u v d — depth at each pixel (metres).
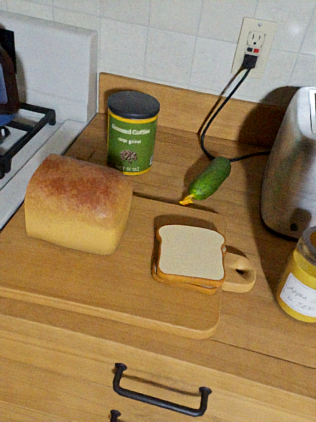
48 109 0.963
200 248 0.623
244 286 0.613
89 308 0.550
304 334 0.580
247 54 0.881
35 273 0.582
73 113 0.971
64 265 0.599
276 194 0.697
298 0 0.815
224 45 0.889
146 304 0.561
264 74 0.907
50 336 0.554
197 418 0.664
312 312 0.568
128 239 0.657
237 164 0.918
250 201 0.813
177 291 0.585
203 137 0.952
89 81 0.935
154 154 0.911
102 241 0.585
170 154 0.919
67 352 0.634
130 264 0.615
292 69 0.890
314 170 0.638
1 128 0.933
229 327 0.573
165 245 0.619
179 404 0.588
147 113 0.752
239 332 0.568
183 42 0.904
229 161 0.843
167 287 0.589
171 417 0.681
